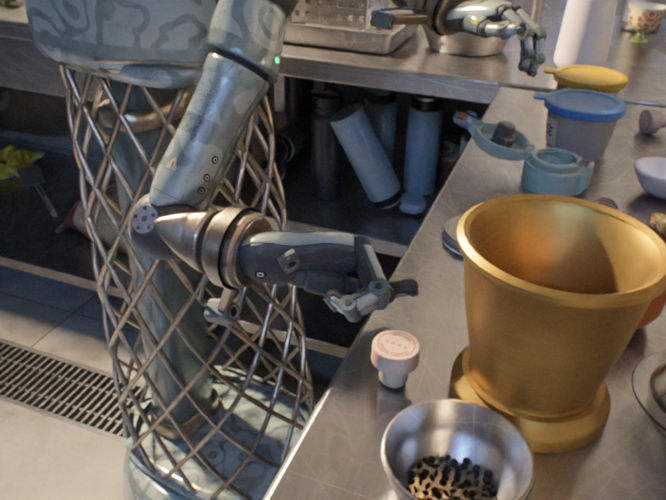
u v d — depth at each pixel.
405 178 1.491
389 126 1.450
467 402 0.391
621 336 0.363
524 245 0.439
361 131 1.313
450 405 0.392
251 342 1.019
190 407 1.265
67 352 1.763
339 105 1.359
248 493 1.152
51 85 1.441
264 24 0.515
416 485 0.381
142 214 0.515
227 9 0.514
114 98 0.868
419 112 1.393
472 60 1.175
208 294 1.661
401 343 0.440
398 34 1.209
